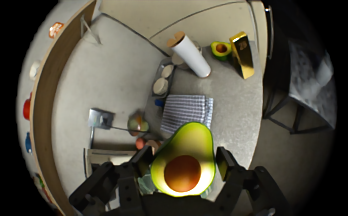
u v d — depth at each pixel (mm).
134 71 513
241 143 226
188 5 211
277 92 712
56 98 199
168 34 396
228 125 265
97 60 337
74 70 254
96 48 312
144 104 602
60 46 101
